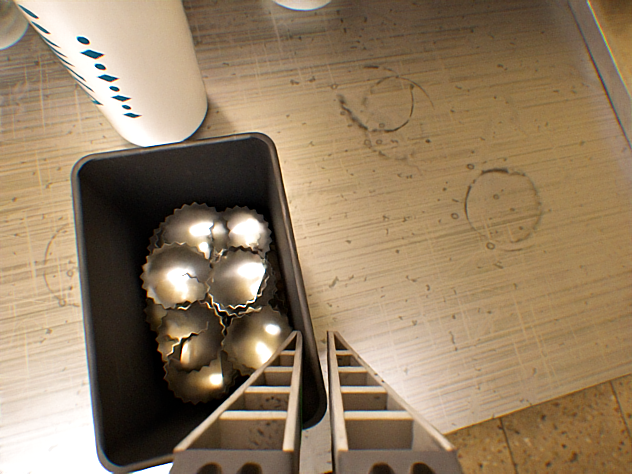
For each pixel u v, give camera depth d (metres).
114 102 0.193
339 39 0.285
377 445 0.092
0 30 0.256
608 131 0.295
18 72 0.251
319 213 0.253
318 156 0.262
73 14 0.138
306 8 0.287
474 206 0.267
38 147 0.241
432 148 0.274
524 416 1.134
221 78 0.266
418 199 0.264
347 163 0.263
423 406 0.234
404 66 0.286
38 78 0.251
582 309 0.260
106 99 0.192
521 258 0.263
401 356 0.239
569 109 0.295
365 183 0.262
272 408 0.104
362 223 0.255
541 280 0.261
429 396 0.236
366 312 0.243
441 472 0.073
